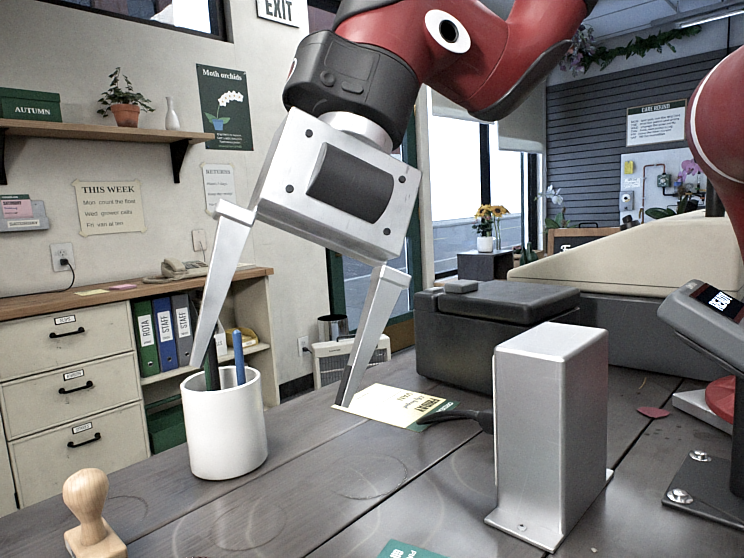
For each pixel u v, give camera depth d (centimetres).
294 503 45.4
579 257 78.4
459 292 68.1
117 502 47.2
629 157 501.7
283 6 290.6
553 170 559.0
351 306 583.5
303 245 314.6
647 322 71.2
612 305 74.1
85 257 223.5
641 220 502.9
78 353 190.2
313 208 35.9
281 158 35.2
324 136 36.8
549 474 38.4
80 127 199.4
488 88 45.7
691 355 67.9
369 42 38.4
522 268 85.6
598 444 43.0
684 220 68.3
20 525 44.5
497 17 44.6
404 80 39.1
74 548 38.5
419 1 39.6
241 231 35.4
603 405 43.3
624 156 504.7
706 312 38.9
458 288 68.1
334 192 35.4
